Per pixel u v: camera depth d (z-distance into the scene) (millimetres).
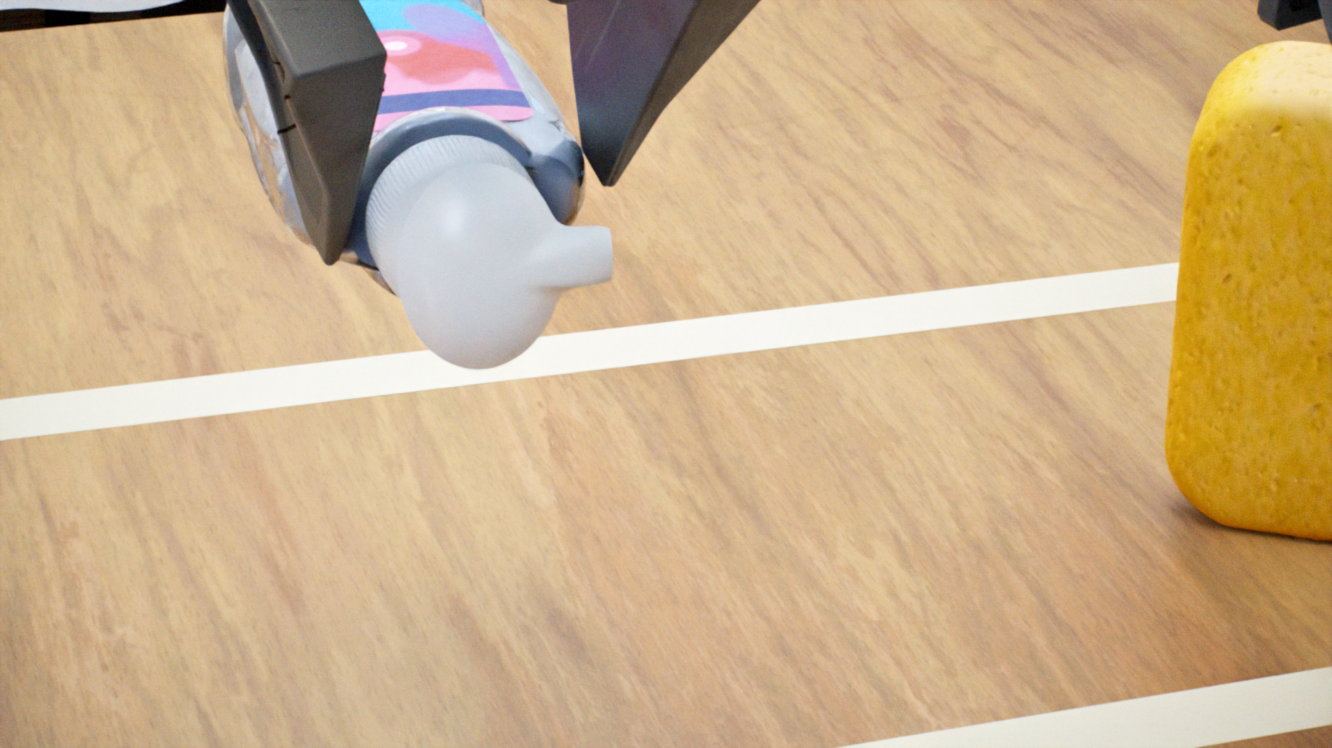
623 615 1059
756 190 1328
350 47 753
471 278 784
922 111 1395
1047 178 1341
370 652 1039
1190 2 1501
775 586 1076
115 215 1299
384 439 1153
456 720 1008
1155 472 1142
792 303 1245
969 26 1474
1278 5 508
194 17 1469
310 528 1102
